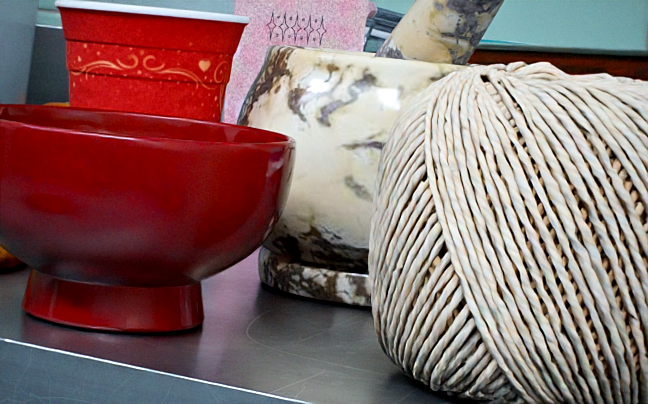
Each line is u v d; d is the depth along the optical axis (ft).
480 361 1.559
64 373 1.668
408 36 2.078
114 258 1.716
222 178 1.709
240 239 1.769
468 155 1.543
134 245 1.703
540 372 1.543
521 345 1.535
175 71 2.057
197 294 1.855
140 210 1.681
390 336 1.647
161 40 2.039
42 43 4.014
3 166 1.703
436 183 1.565
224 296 2.090
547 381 1.547
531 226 1.513
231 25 2.092
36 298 1.815
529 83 1.572
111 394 1.645
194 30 2.050
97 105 2.076
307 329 1.924
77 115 2.019
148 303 1.790
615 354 1.533
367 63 2.045
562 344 1.525
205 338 1.808
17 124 1.689
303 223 2.069
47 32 4.006
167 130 2.040
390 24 2.897
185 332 1.830
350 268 2.096
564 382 1.548
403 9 3.692
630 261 1.520
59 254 1.726
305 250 2.095
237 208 1.736
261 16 2.575
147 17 2.026
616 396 1.572
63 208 1.683
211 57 2.086
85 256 1.718
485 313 1.535
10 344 1.693
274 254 2.170
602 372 1.541
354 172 2.027
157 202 1.682
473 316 1.541
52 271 1.777
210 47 2.076
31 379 1.685
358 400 1.584
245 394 1.581
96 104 2.076
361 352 1.820
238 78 2.605
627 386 1.559
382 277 1.639
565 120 1.518
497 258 1.538
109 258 1.717
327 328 1.943
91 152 1.664
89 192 1.672
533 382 1.548
